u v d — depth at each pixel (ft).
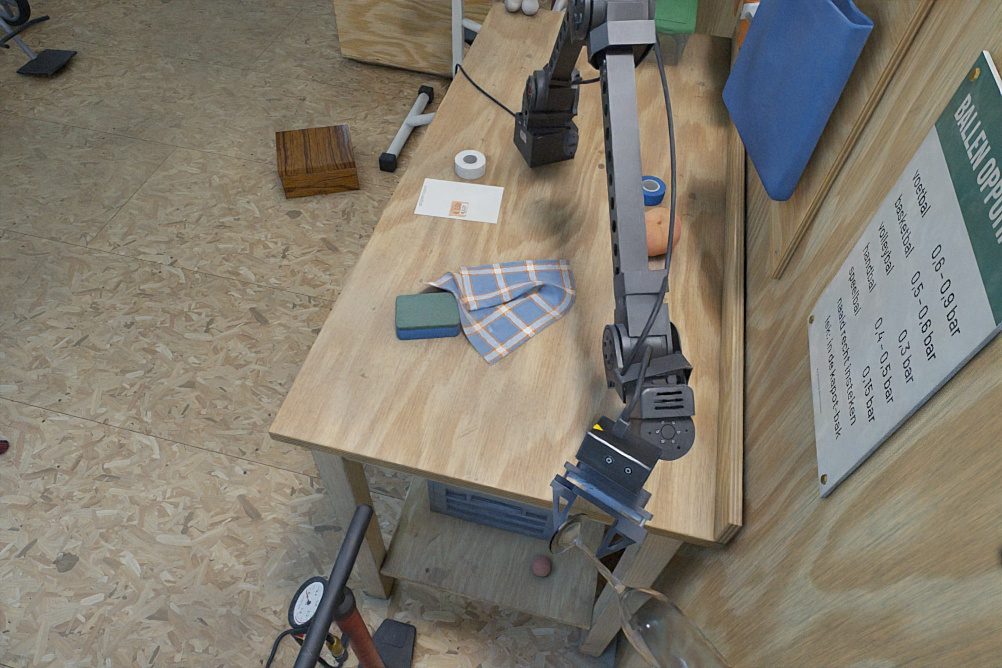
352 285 3.424
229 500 5.482
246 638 4.828
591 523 4.784
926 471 1.386
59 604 4.929
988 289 1.281
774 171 2.502
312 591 3.346
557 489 2.333
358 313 3.308
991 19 1.513
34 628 4.820
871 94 2.059
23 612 4.885
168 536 5.276
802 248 2.523
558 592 4.472
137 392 6.103
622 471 1.909
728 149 4.229
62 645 4.756
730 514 2.503
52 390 6.084
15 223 7.429
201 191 7.878
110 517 5.357
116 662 4.700
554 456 2.848
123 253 7.198
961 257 1.398
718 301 3.444
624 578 3.457
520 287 3.354
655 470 2.823
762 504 2.356
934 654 1.234
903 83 1.921
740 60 2.826
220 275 7.047
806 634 1.784
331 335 3.216
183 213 7.628
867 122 2.136
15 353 6.327
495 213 3.807
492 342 3.216
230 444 5.804
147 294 6.846
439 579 4.498
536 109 3.725
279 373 6.289
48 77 9.267
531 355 3.182
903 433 1.510
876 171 1.980
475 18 8.730
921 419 1.448
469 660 4.788
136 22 10.300
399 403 2.987
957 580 1.213
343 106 9.078
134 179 7.971
